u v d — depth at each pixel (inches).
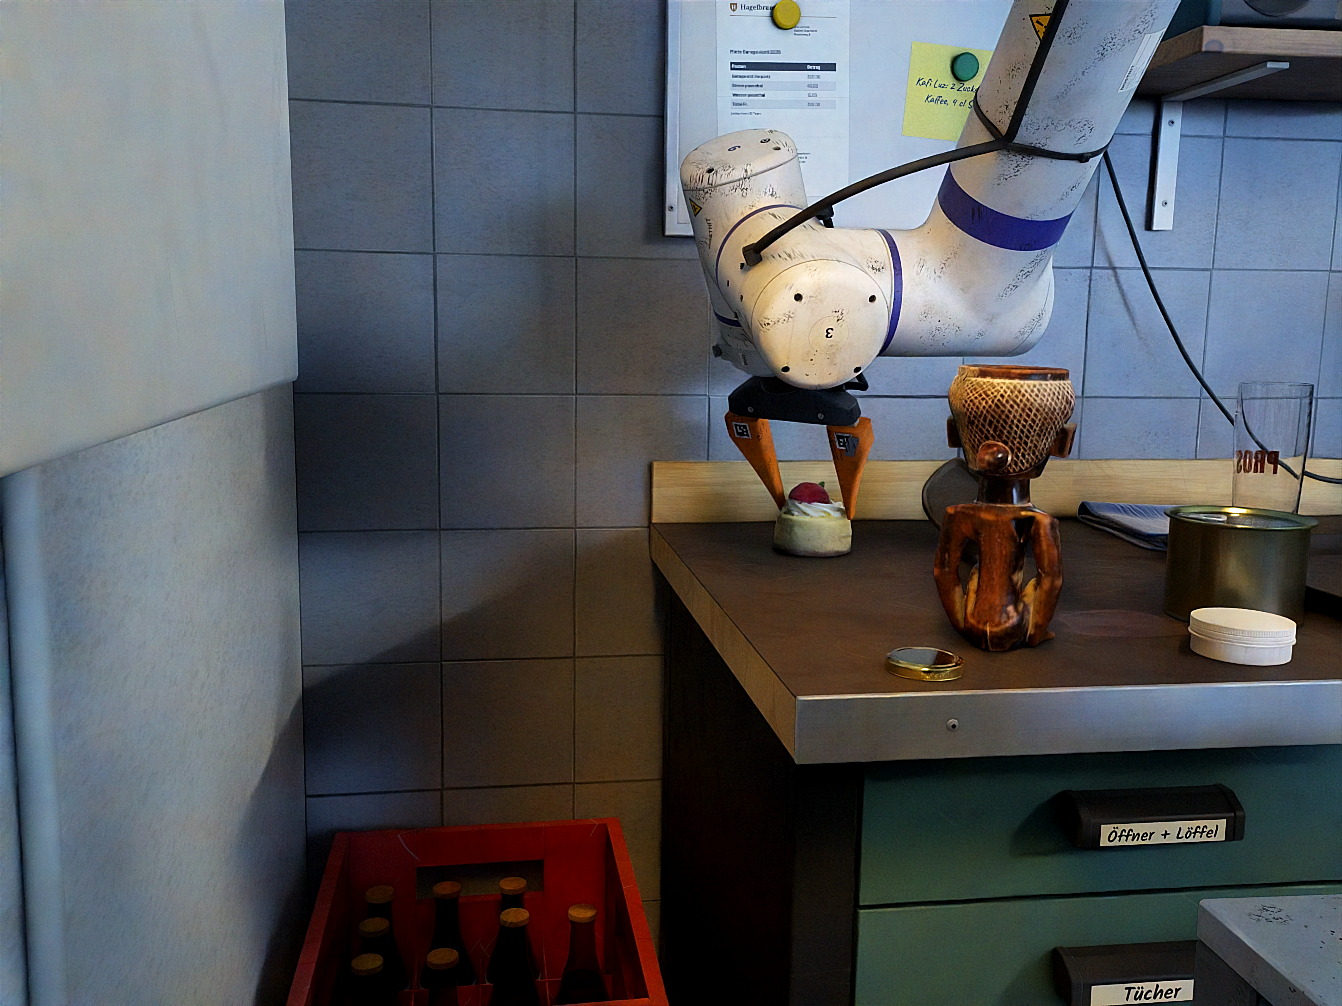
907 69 52.32
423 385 51.66
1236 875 33.91
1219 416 57.76
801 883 31.87
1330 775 33.91
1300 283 57.39
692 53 50.79
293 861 50.34
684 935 49.40
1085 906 33.31
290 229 16.96
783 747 32.57
